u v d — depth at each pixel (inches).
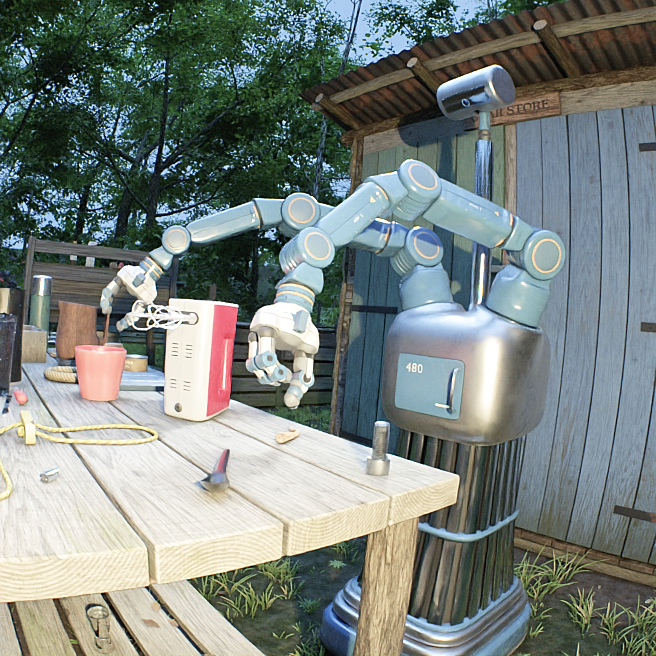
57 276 145.85
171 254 43.67
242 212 45.83
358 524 19.75
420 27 734.51
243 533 16.07
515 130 79.60
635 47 60.68
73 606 33.94
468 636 39.45
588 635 47.89
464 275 86.77
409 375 45.01
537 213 75.79
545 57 72.60
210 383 32.22
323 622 47.31
